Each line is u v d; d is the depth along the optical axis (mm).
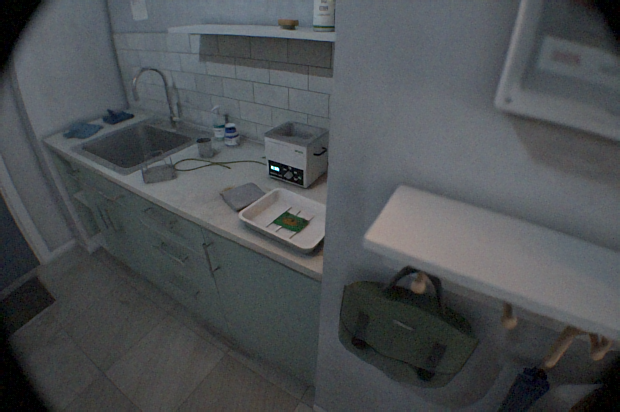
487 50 365
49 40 1395
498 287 337
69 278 1831
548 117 320
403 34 407
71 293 1733
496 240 405
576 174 378
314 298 914
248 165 1309
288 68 1230
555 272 354
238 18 1233
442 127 445
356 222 623
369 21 420
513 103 332
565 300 317
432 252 383
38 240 1816
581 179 377
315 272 814
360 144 529
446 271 363
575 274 350
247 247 963
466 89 402
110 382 1316
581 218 399
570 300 316
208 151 1339
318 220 993
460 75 397
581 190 383
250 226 938
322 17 920
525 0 276
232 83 1418
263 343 1290
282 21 981
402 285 646
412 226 427
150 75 1697
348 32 443
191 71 1514
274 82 1298
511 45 310
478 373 662
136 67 1728
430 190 505
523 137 393
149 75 1702
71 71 1572
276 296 1025
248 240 905
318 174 1205
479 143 428
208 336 1574
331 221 658
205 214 1006
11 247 1680
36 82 1416
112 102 1864
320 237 859
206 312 1458
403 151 495
